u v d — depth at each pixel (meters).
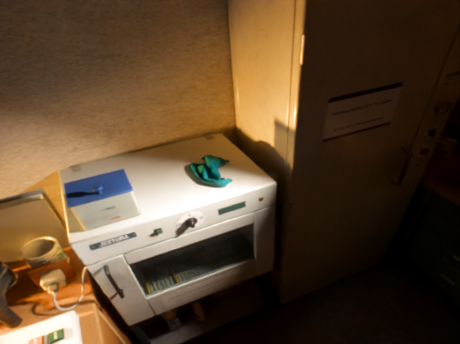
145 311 1.341
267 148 1.312
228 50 1.276
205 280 1.381
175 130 1.405
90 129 1.247
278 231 1.549
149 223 1.033
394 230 1.947
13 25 0.954
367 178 1.455
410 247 2.058
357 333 1.861
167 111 1.333
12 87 1.052
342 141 1.219
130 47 1.123
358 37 0.949
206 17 1.164
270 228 1.335
